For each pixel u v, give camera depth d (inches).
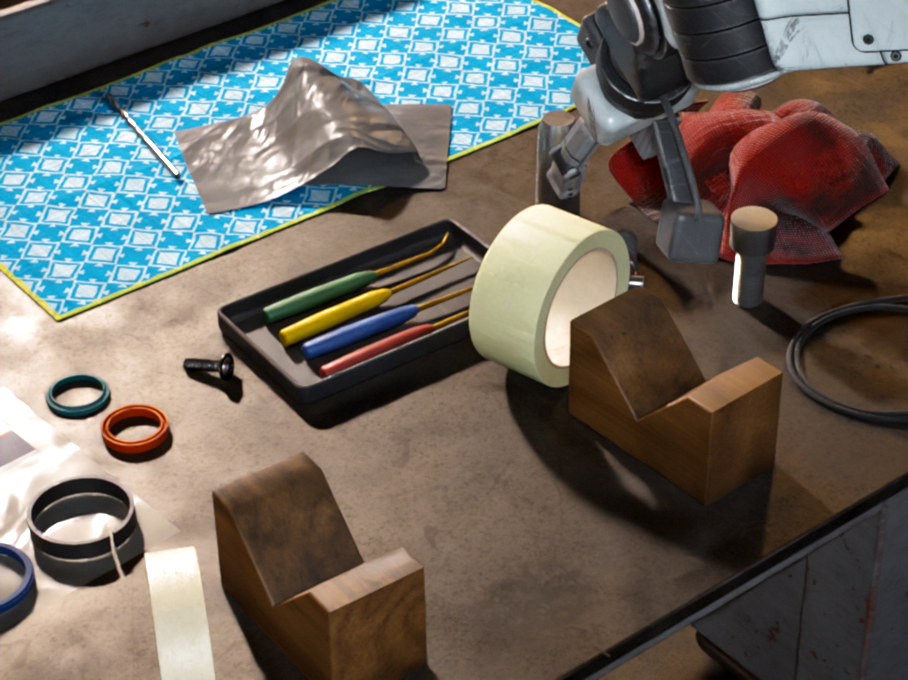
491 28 69.09
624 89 38.59
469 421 52.72
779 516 49.67
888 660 58.06
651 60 37.01
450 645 46.40
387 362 54.12
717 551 48.73
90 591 47.96
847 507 49.91
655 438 50.46
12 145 63.67
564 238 51.78
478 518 49.78
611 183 61.55
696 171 59.87
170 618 41.25
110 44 67.43
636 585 47.85
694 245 38.03
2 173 62.39
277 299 56.69
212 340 55.63
